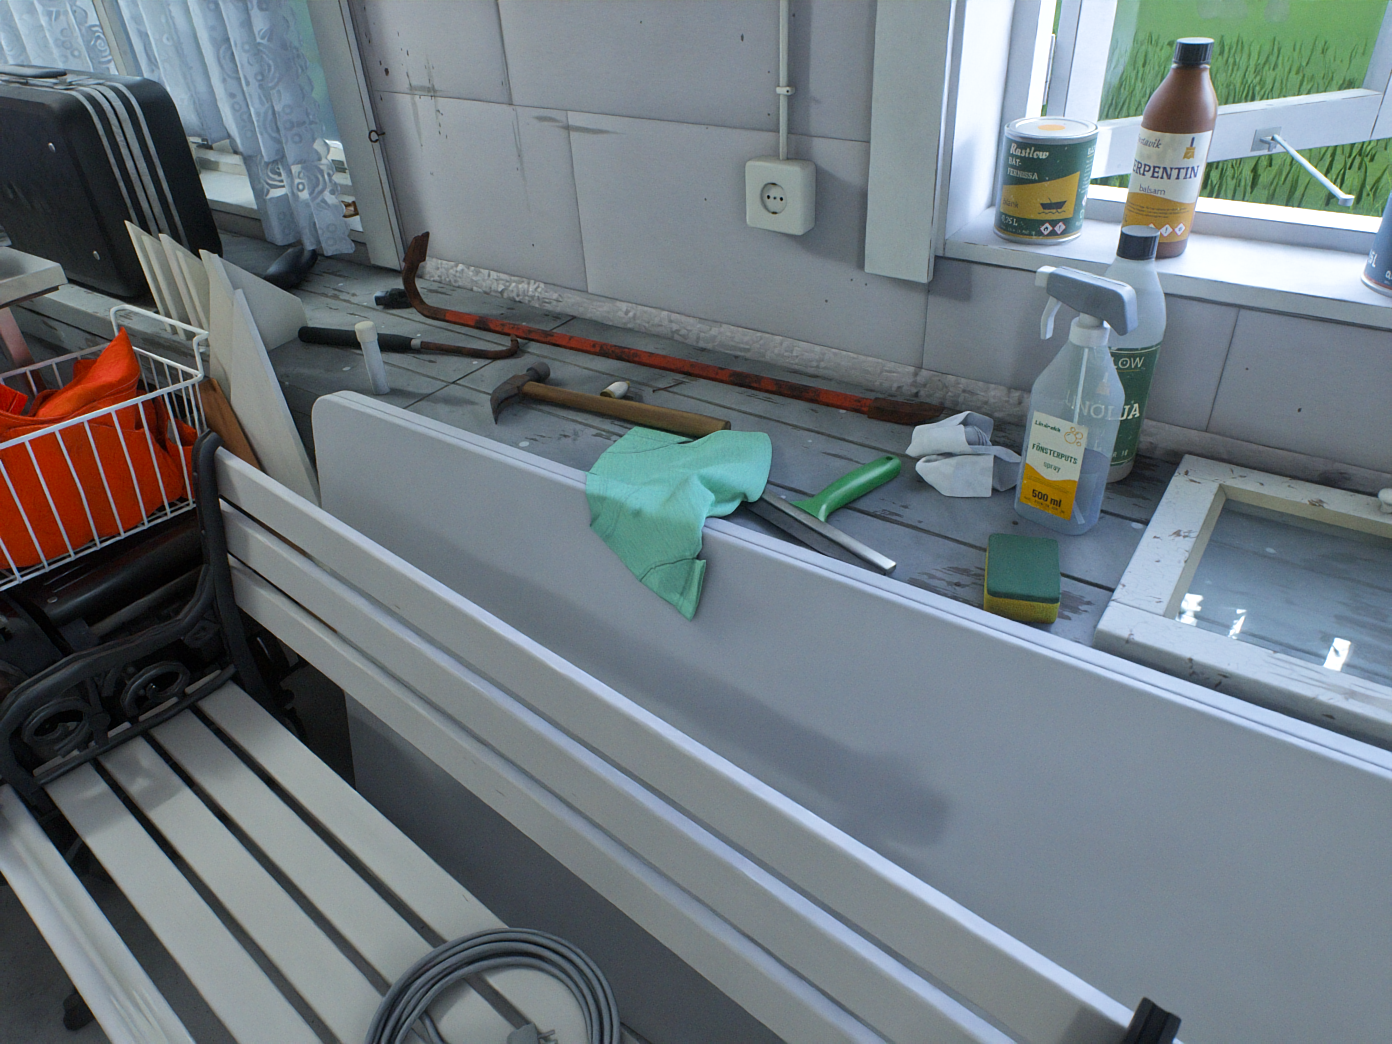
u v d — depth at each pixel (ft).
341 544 3.668
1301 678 2.558
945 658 2.855
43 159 5.285
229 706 4.536
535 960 3.375
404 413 4.099
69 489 4.427
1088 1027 2.048
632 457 3.862
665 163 4.343
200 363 4.747
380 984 4.755
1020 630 2.778
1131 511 3.393
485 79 4.711
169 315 5.154
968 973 2.223
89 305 5.638
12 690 3.972
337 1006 3.299
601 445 3.973
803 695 3.217
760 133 4.000
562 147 4.639
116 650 4.165
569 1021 3.218
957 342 3.944
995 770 2.881
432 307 5.166
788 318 4.370
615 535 3.464
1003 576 2.965
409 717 3.688
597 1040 3.114
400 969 3.413
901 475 3.664
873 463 3.593
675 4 3.930
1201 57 3.127
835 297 4.174
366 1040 3.108
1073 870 2.839
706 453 3.790
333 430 4.286
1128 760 2.627
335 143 6.767
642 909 3.014
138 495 4.690
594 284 4.959
